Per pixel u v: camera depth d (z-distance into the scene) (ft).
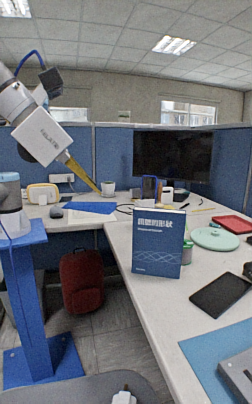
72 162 1.129
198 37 9.004
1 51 10.246
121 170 4.733
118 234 2.478
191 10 6.943
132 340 3.606
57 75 0.925
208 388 0.825
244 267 1.652
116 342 3.558
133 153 4.357
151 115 16.203
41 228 2.398
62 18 7.606
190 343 1.070
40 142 0.987
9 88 0.964
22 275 2.297
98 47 10.468
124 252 2.068
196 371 0.911
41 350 2.650
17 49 10.202
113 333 3.750
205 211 3.373
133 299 1.465
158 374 2.975
